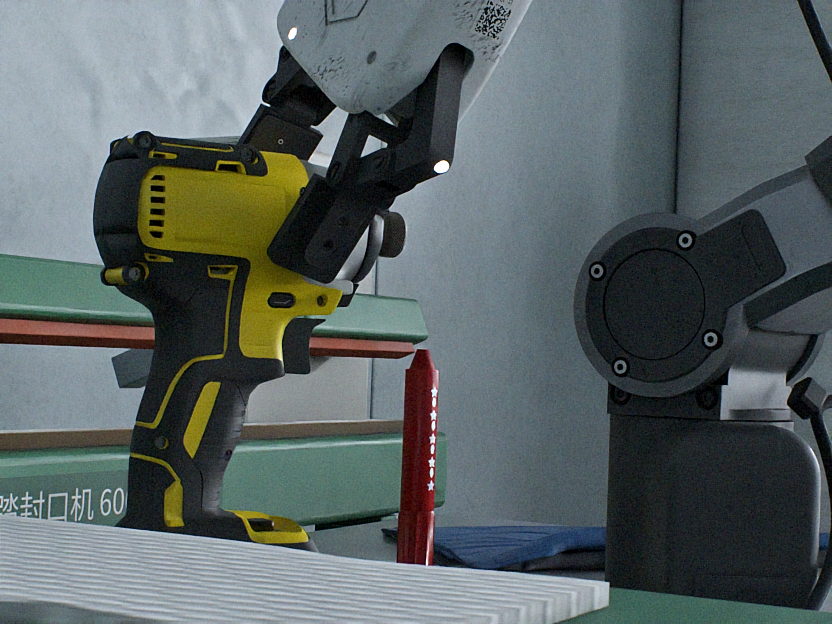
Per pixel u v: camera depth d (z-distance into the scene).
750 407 0.525
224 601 0.219
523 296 1.818
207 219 0.600
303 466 0.881
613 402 0.526
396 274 1.552
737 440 0.487
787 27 2.199
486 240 1.729
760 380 0.532
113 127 1.169
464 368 1.688
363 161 0.592
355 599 0.225
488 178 1.731
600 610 0.250
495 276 1.751
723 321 0.495
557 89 1.894
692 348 0.500
